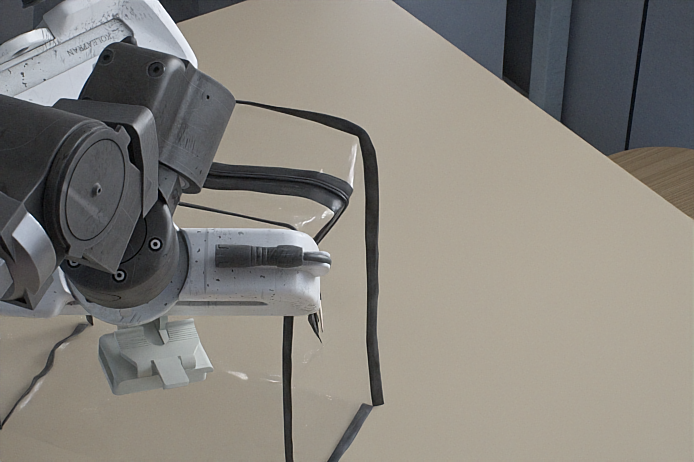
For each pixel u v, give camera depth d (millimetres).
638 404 1105
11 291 535
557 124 1413
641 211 1299
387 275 1233
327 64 1509
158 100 601
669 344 1158
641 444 1072
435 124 1416
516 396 1114
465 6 2607
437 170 1354
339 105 1446
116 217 576
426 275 1232
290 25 1575
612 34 2560
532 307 1197
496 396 1114
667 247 1258
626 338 1165
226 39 1553
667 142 2526
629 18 2499
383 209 1307
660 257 1247
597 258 1247
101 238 570
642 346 1157
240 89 1472
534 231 1278
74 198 542
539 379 1129
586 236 1272
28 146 537
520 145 1385
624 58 2553
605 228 1280
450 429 1087
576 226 1283
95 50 783
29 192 526
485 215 1298
